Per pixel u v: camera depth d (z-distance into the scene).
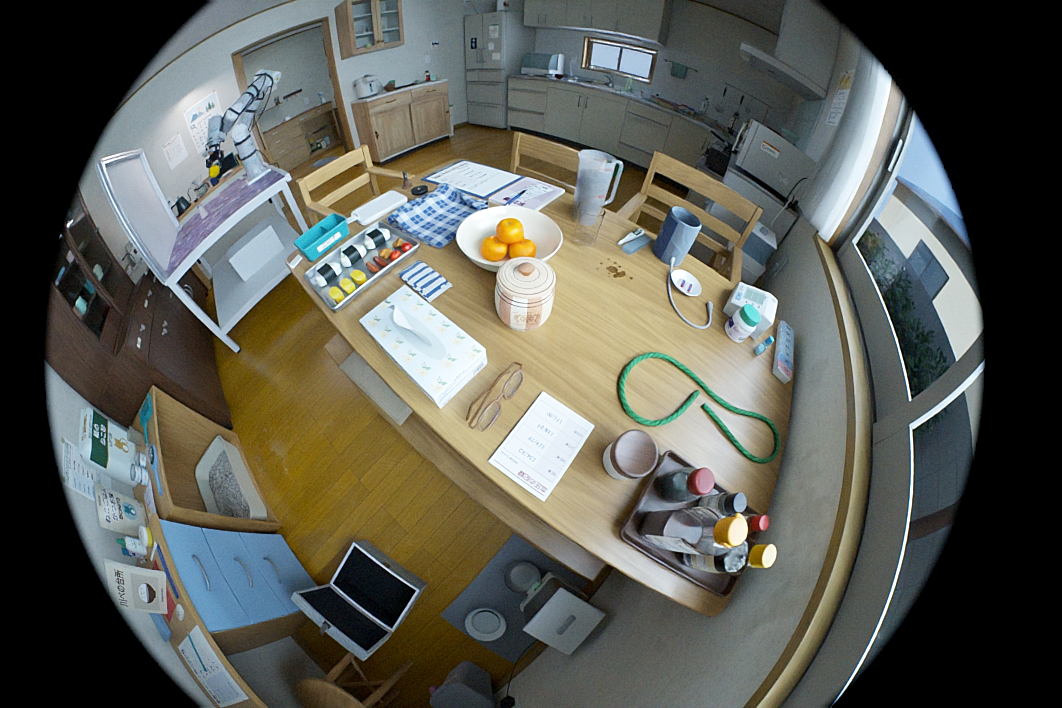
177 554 0.226
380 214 0.741
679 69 1.590
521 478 0.403
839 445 0.263
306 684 0.255
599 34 1.673
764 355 0.535
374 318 0.485
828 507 0.218
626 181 2.376
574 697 0.331
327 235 0.637
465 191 0.811
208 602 0.211
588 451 0.429
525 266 0.451
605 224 0.742
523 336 0.535
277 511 0.877
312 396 1.176
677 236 0.586
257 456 0.990
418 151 2.700
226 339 1.152
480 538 0.925
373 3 0.895
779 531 0.302
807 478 0.311
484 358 0.481
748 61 0.693
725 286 0.646
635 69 1.966
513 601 0.798
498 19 1.659
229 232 1.543
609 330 0.549
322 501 0.938
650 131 2.090
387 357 0.504
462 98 2.898
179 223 0.931
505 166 2.396
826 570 0.139
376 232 0.648
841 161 0.300
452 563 0.869
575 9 1.387
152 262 0.504
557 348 0.524
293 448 1.038
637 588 0.595
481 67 2.365
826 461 0.281
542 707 0.348
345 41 1.164
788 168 0.712
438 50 2.039
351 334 0.529
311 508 0.914
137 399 0.428
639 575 0.325
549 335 0.538
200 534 0.374
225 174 1.253
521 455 0.421
